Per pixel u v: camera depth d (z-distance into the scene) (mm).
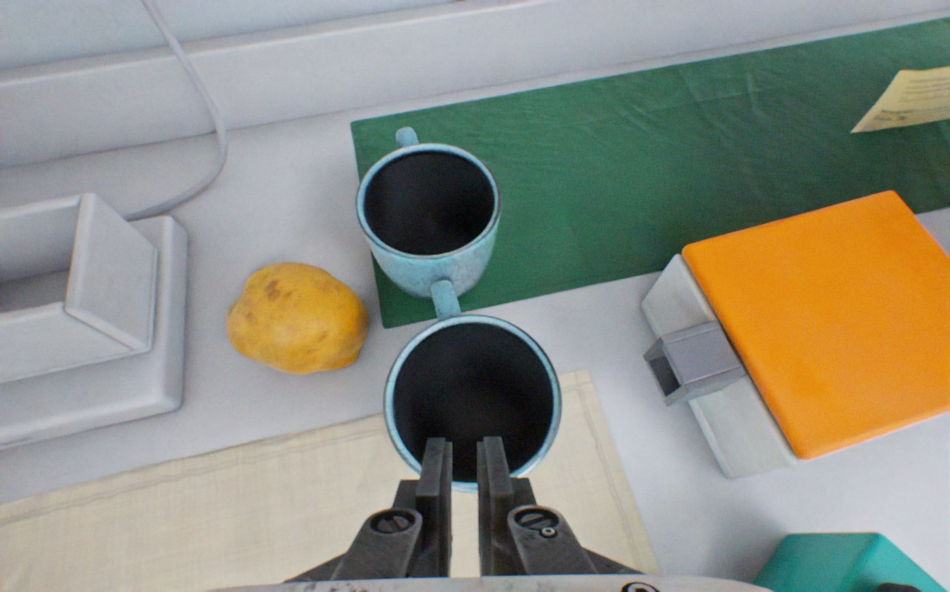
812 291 280
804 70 490
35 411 306
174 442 327
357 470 318
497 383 322
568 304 373
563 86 480
